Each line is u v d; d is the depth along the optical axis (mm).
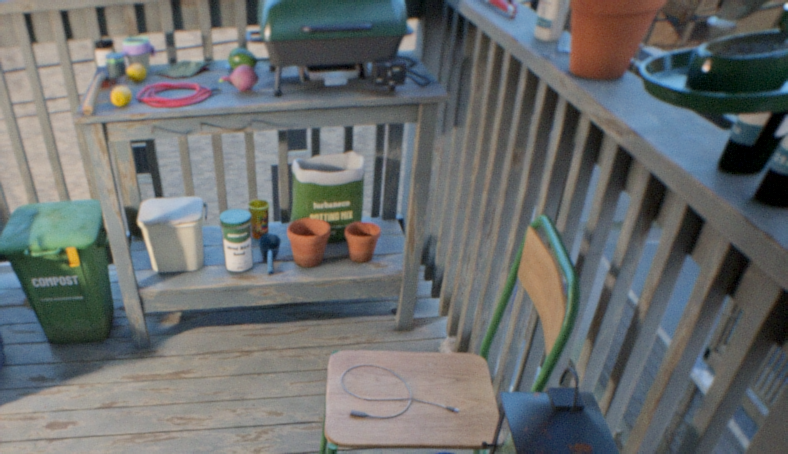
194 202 2360
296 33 1803
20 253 2217
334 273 2364
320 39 1819
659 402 1112
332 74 1902
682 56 605
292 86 1996
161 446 2117
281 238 2565
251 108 1895
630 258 1188
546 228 1310
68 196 2625
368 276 2340
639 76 1314
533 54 1400
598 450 1020
